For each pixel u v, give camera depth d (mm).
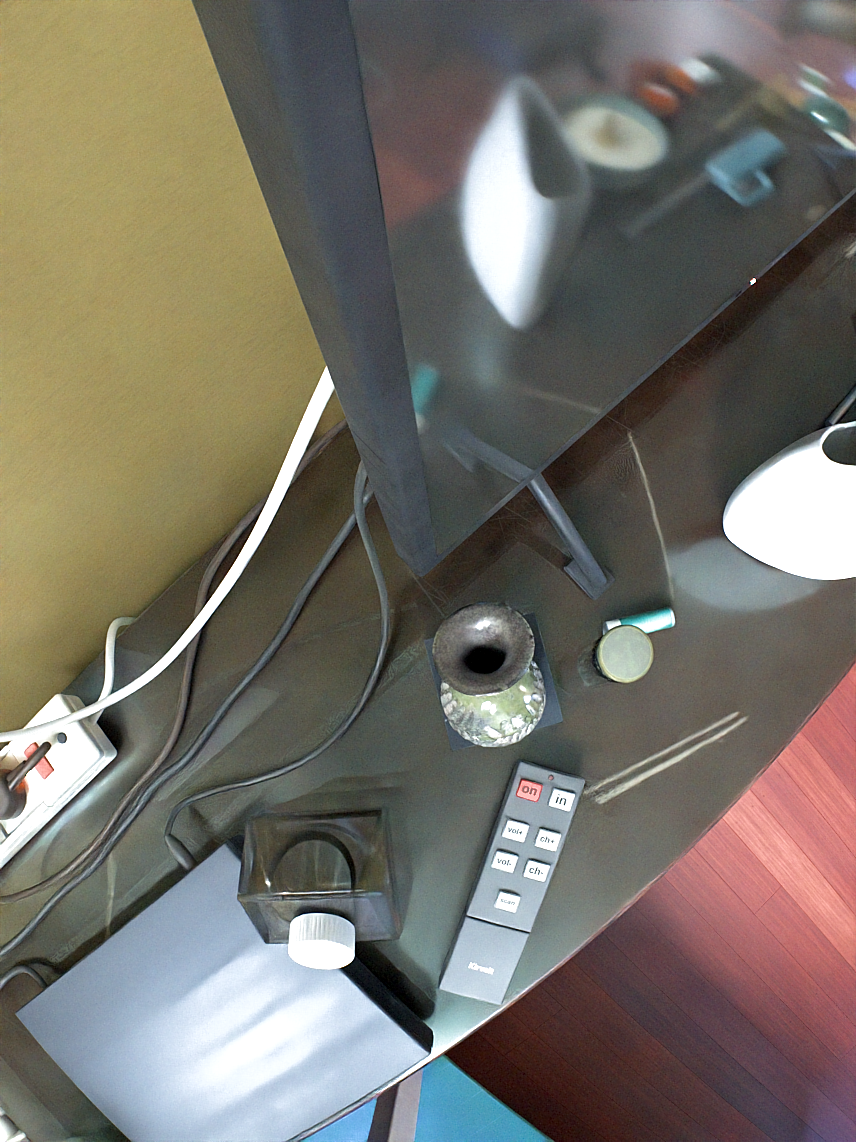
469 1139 883
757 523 414
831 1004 1084
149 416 422
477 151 121
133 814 472
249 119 96
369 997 403
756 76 165
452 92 101
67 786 450
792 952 1119
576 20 100
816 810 1175
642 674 389
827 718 1208
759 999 1104
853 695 1212
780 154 248
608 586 487
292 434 589
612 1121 1068
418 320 165
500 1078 1107
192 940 415
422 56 89
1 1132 573
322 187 104
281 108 85
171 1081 392
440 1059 920
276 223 130
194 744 480
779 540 408
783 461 372
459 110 107
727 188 240
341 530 499
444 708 426
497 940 428
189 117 255
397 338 167
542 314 220
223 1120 385
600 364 326
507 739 418
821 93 214
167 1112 386
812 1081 1046
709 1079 1073
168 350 386
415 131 105
